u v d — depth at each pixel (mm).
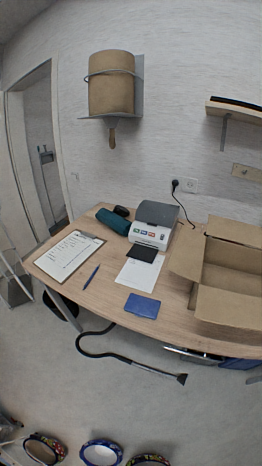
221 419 474
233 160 696
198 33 353
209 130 667
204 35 351
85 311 1316
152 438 421
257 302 329
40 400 566
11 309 1171
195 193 882
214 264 648
